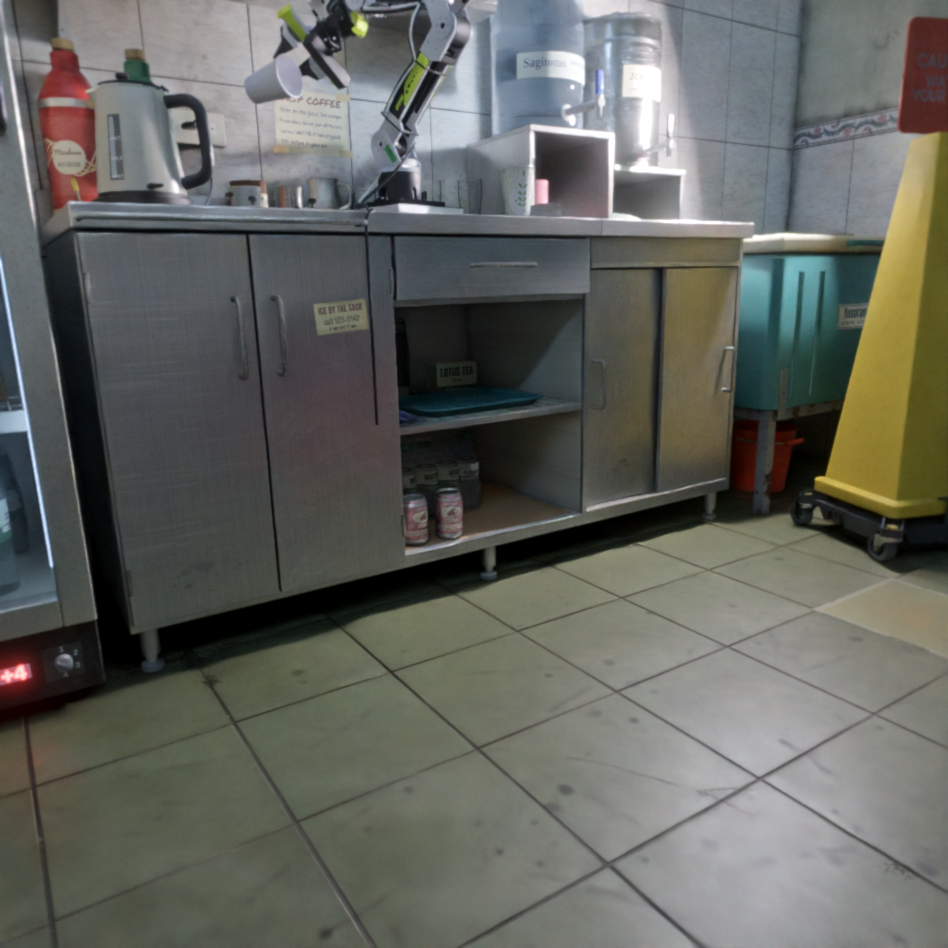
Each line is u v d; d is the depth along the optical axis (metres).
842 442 2.102
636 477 2.099
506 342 2.148
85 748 1.227
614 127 2.152
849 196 2.818
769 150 2.905
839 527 2.211
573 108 1.982
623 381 2.003
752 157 2.862
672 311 2.021
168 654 1.540
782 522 2.267
